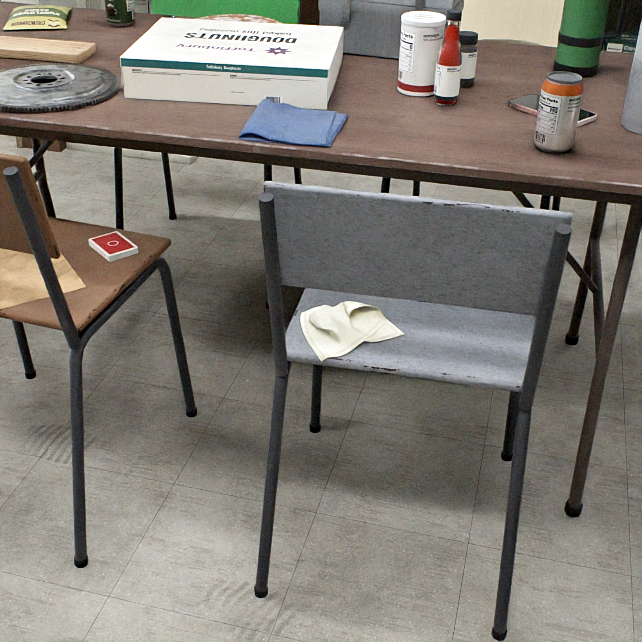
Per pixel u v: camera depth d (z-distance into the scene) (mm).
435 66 1703
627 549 1745
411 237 1254
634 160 1476
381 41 1914
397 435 2021
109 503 1820
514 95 1743
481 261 1260
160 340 2323
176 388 2151
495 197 3117
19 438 1984
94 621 1575
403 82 1725
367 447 1984
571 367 2260
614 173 1428
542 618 1601
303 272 1344
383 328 1538
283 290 2551
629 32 4444
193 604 1611
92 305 1583
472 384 1429
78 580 1651
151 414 2065
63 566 1679
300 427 2037
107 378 2179
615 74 1873
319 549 1728
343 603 1620
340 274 1332
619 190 1402
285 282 1366
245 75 1634
